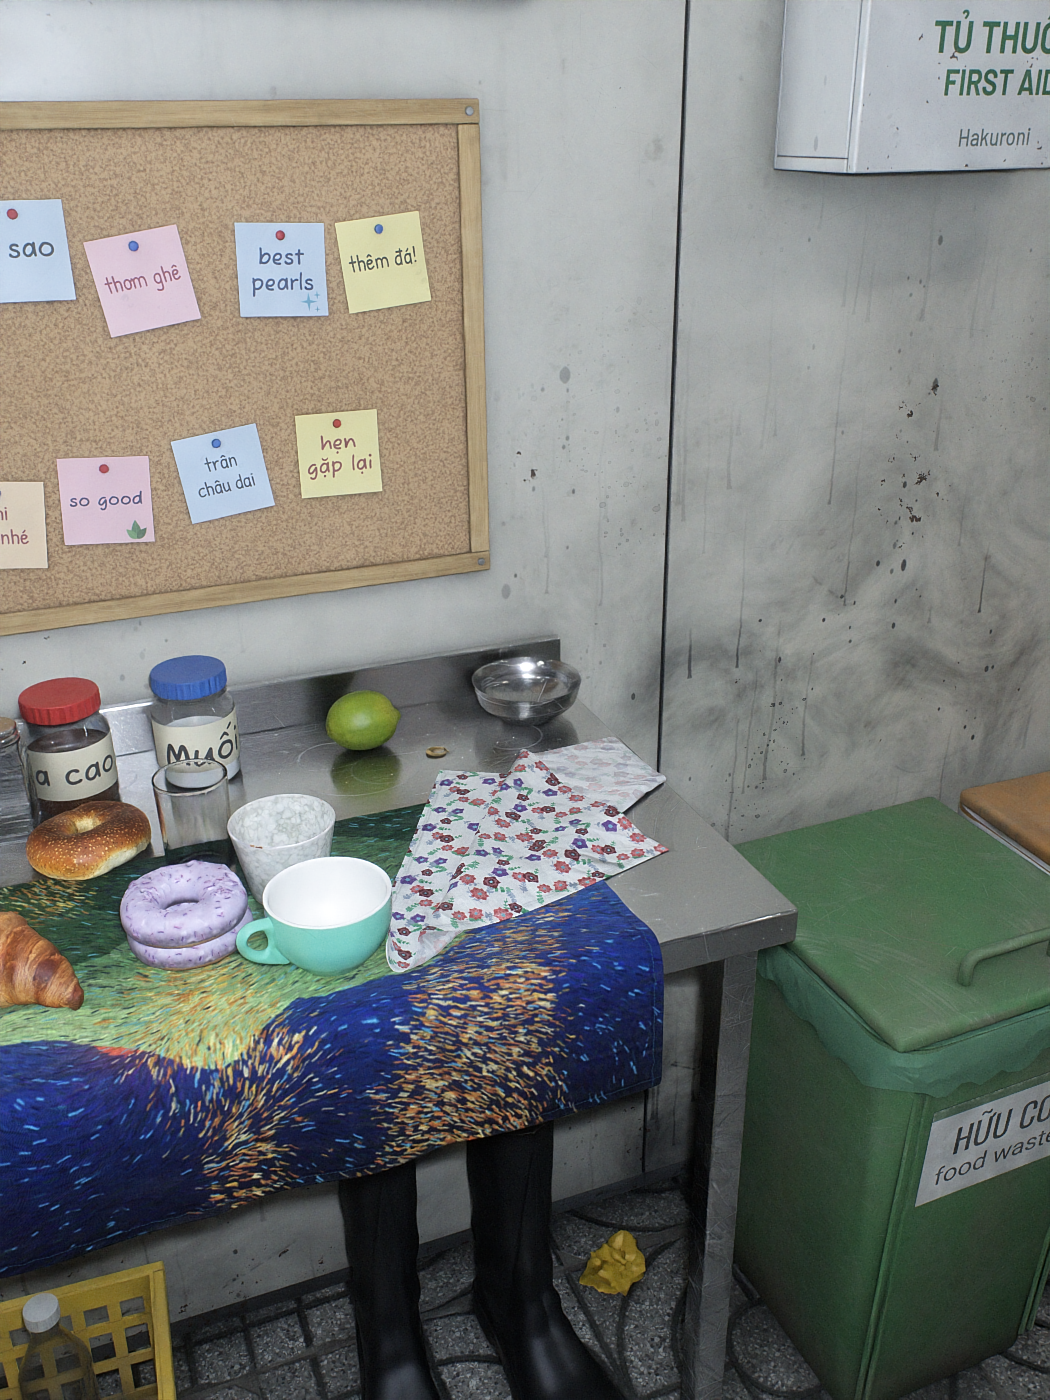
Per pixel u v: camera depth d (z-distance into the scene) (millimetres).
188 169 1027
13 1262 801
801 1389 1463
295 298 1094
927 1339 1412
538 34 1097
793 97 1176
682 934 925
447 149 1095
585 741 1215
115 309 1045
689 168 1194
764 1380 1474
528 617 1320
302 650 1241
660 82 1152
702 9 1141
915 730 1588
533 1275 1423
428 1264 1629
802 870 1399
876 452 1400
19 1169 776
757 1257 1555
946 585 1513
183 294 1060
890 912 1323
